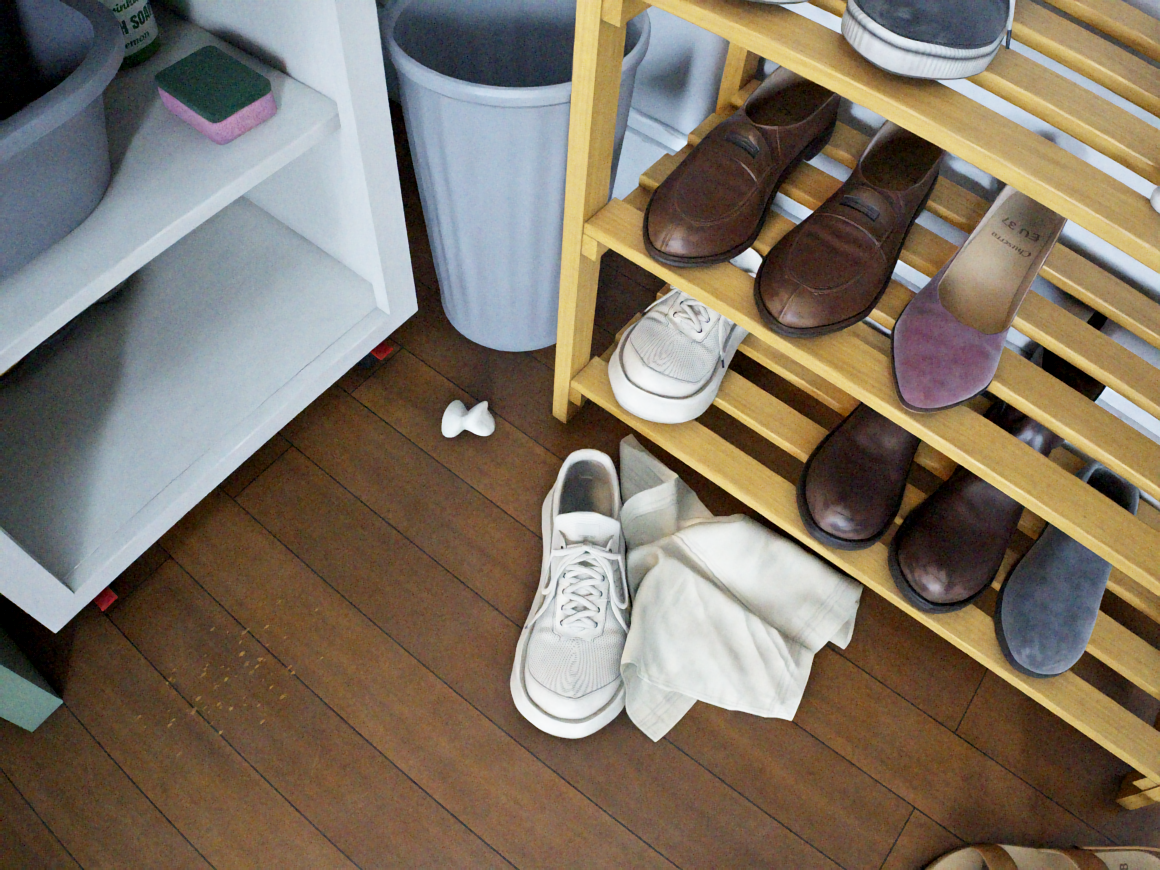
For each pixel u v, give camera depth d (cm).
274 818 66.9
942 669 77.0
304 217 85.0
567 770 70.7
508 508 83.8
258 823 66.5
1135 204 39.1
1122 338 72.0
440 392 90.8
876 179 66.5
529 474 86.0
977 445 55.9
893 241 60.2
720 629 76.9
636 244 64.0
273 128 64.1
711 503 85.4
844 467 73.7
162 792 67.1
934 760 72.2
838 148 71.9
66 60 57.4
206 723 70.7
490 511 83.6
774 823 69.0
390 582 79.0
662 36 83.2
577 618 70.7
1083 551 68.2
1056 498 54.0
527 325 90.0
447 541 81.6
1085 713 66.9
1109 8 50.5
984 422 57.0
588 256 67.6
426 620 77.2
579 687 68.7
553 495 80.1
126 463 72.7
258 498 82.8
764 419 81.5
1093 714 66.9
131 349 79.4
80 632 74.0
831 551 74.3
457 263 83.9
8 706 64.0
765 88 68.0
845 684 75.9
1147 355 71.3
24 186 50.7
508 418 89.5
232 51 69.6
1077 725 66.9
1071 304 73.5
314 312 82.9
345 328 82.0
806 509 73.7
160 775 67.9
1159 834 68.4
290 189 82.6
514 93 62.5
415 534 81.8
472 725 72.3
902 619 79.6
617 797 69.6
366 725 71.7
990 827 69.0
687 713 73.9
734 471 78.2
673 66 85.0
